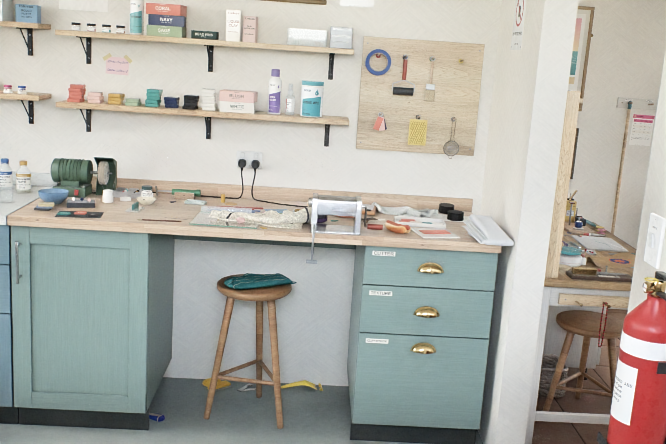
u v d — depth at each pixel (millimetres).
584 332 3629
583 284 3276
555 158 3064
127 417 3406
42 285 3223
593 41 5557
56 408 3325
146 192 3591
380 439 3459
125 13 3604
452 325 3297
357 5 3623
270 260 3858
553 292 3306
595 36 5551
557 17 2955
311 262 3206
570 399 4023
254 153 3720
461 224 3519
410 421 3380
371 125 3720
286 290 3443
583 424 3754
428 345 3304
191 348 3939
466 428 3394
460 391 3358
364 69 3666
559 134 3045
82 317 3255
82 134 3710
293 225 3241
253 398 3795
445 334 3304
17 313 3236
